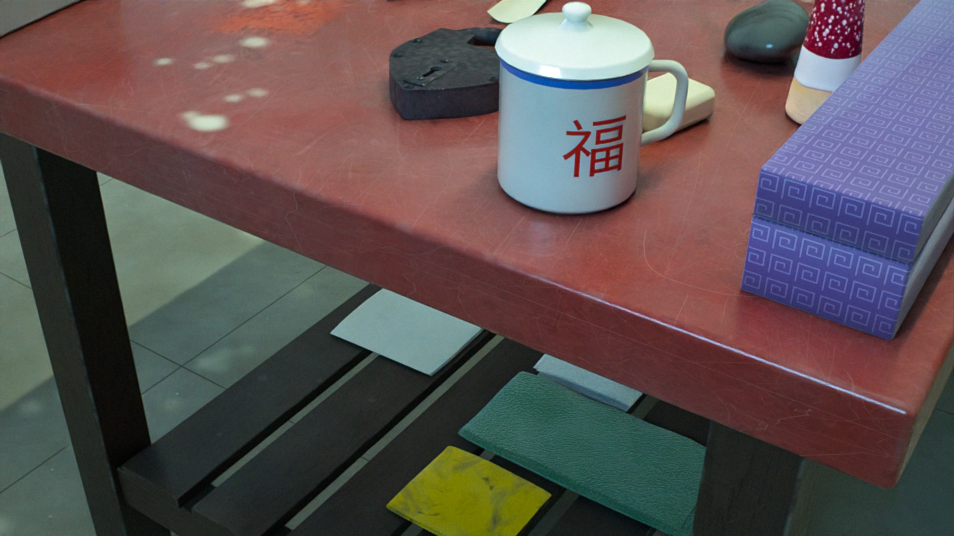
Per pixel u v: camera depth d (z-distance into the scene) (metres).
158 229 2.179
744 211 0.675
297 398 1.418
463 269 0.645
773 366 0.553
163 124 0.767
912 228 0.530
